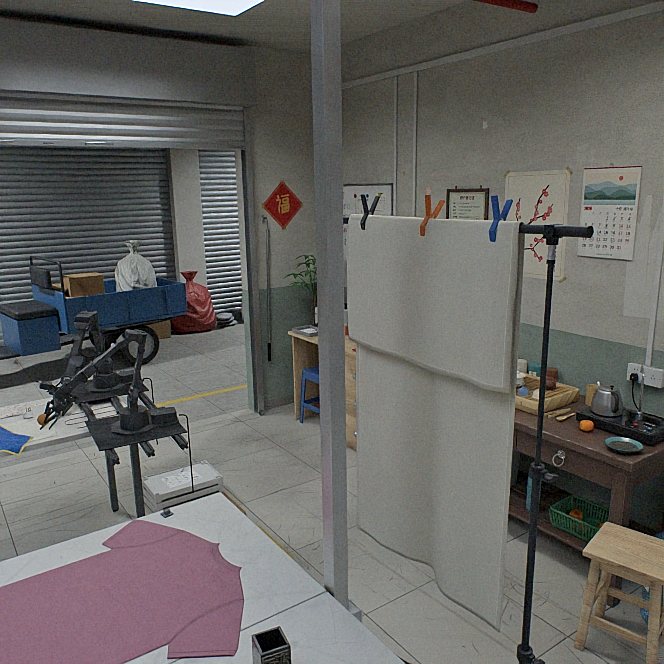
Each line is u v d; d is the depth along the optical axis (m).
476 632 2.569
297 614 1.591
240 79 4.337
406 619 2.655
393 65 4.139
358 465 2.068
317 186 1.437
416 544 1.914
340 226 1.453
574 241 3.210
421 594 2.816
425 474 1.835
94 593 1.685
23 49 3.556
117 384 3.374
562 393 3.166
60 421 2.976
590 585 2.394
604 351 3.163
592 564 2.378
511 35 3.339
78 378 2.621
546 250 3.359
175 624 1.558
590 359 3.237
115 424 2.799
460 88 3.689
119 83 3.887
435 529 1.806
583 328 3.244
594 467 2.671
